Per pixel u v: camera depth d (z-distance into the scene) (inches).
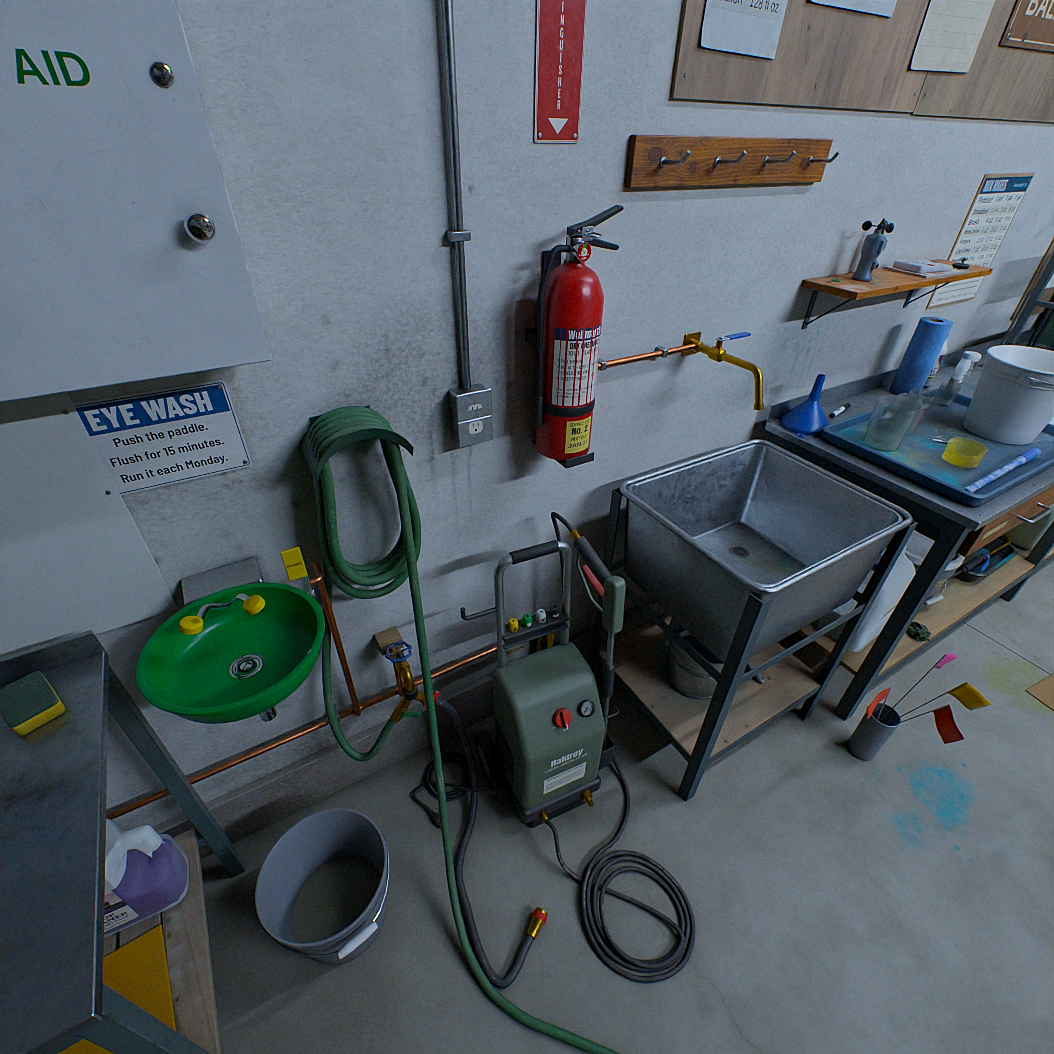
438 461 49.20
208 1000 42.44
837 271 64.33
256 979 51.20
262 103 30.43
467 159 37.34
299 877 54.35
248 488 41.49
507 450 52.68
